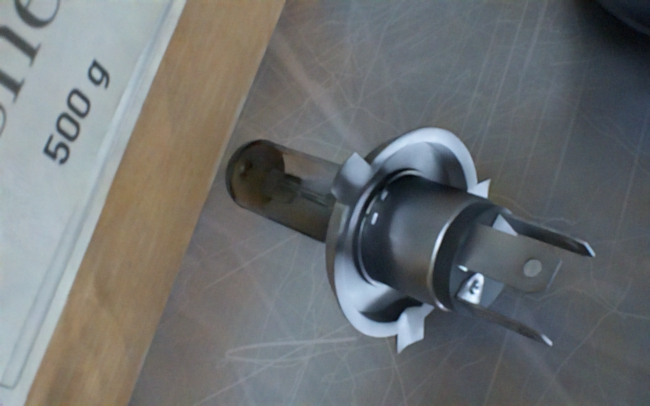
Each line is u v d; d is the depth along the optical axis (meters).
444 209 0.136
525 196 0.167
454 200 0.138
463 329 0.161
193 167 0.187
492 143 0.175
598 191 0.162
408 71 0.190
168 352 0.184
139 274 0.173
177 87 0.175
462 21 0.190
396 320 0.156
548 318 0.156
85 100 0.146
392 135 0.185
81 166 0.149
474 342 0.159
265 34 0.207
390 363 0.164
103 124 0.152
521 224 0.136
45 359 0.149
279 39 0.208
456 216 0.135
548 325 0.155
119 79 0.154
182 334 0.184
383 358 0.165
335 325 0.172
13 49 0.128
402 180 0.147
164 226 0.180
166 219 0.180
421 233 0.136
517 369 0.154
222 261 0.188
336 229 0.139
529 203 0.166
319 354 0.170
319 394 0.167
